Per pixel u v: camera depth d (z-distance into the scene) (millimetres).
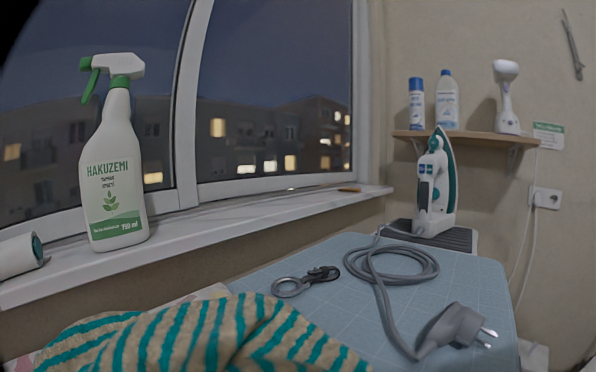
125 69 144
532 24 423
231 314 160
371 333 197
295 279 287
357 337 192
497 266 319
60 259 114
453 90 626
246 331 139
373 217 950
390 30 814
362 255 382
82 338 74
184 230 275
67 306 117
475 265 332
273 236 487
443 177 502
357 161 943
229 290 260
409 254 379
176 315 145
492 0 482
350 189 702
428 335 162
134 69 156
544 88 508
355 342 185
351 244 446
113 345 77
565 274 581
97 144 138
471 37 620
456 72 715
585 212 501
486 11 526
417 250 377
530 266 688
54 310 92
